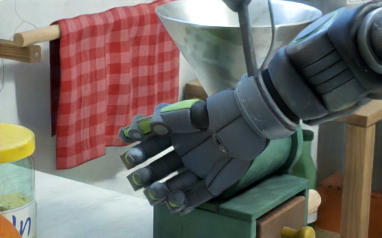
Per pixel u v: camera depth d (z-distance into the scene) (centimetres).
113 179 173.0
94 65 148.0
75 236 100.3
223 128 80.4
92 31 146.4
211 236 90.8
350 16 71.6
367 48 70.0
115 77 153.8
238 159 81.4
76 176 163.8
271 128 78.0
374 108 170.1
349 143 168.7
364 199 170.8
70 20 142.7
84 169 165.3
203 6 96.8
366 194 171.2
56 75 145.9
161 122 83.4
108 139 156.5
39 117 153.1
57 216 105.6
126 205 109.1
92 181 167.8
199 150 84.7
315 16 90.1
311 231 91.4
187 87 186.2
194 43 86.0
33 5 147.5
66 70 142.6
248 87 78.1
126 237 100.2
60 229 102.1
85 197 111.3
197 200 85.0
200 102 82.1
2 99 145.3
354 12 71.7
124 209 107.9
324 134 248.8
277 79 77.1
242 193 92.8
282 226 92.7
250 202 90.5
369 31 70.2
